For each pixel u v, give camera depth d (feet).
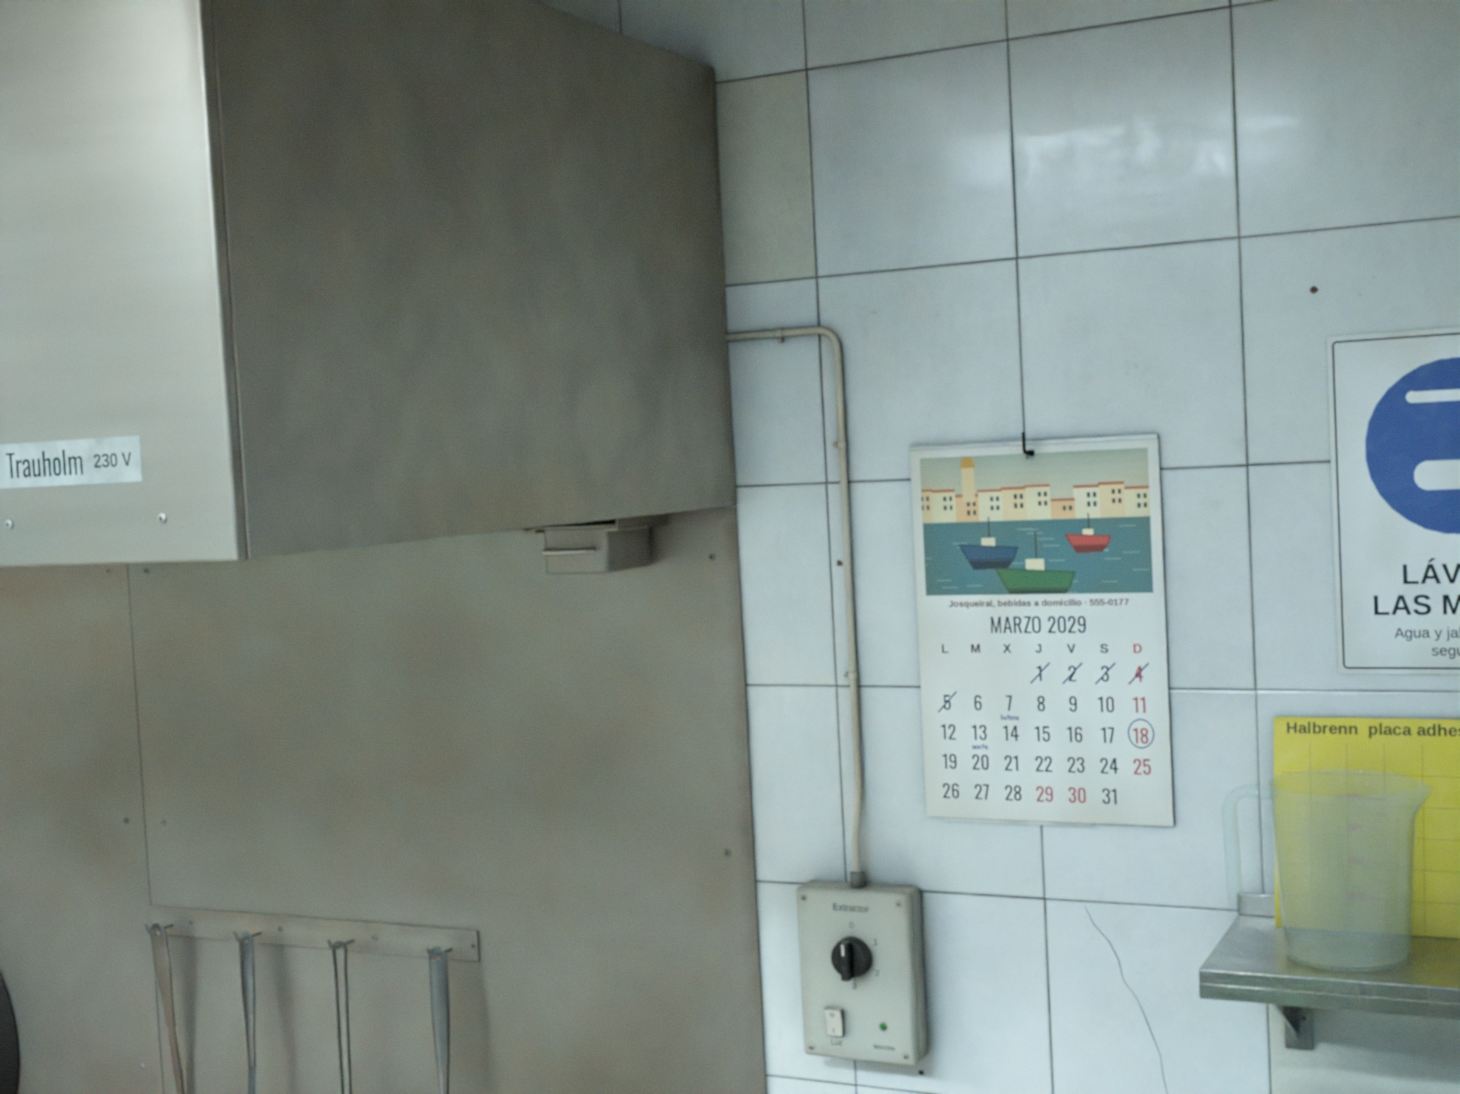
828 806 6.010
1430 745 5.165
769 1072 6.171
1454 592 5.132
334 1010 6.936
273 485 3.970
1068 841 5.668
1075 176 5.516
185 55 3.825
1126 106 5.437
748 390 6.031
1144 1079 5.615
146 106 3.879
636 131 5.504
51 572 7.408
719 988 6.216
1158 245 5.427
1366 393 5.197
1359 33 5.143
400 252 4.410
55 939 7.538
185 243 3.859
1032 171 5.572
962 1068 5.870
